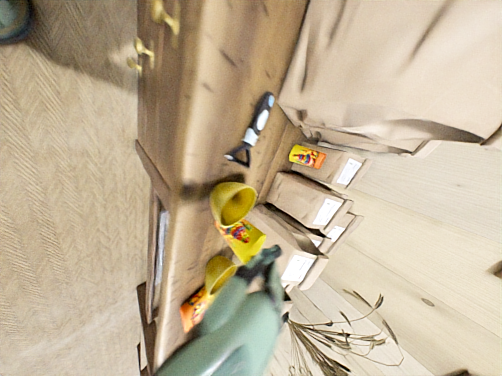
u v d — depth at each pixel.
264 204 0.500
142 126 0.472
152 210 0.555
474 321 0.434
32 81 0.385
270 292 0.087
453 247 0.454
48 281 0.614
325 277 0.743
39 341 0.696
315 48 0.206
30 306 0.606
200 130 0.170
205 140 0.183
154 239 0.596
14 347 0.628
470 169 0.425
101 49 0.448
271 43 0.193
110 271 0.818
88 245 0.670
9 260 0.500
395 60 0.155
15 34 0.329
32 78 0.383
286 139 0.388
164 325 0.333
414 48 0.149
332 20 0.191
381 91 0.168
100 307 0.876
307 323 0.830
